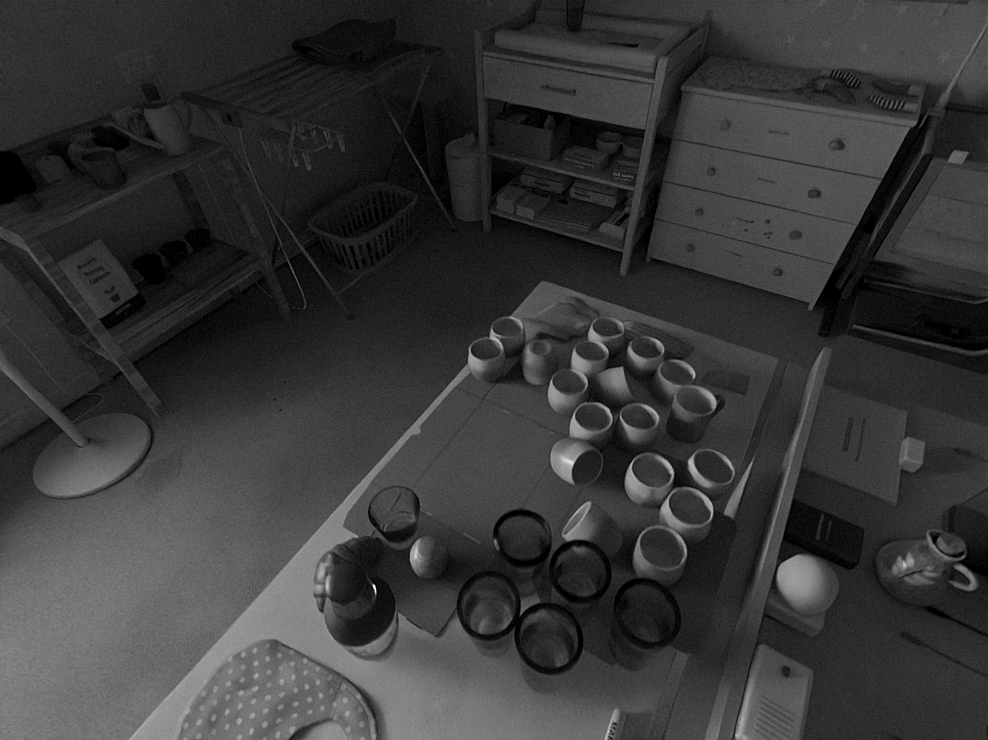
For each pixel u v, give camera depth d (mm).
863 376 2201
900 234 1967
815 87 2049
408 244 2912
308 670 809
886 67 2126
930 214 2091
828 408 1125
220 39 2178
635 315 1360
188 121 1903
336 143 2871
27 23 1686
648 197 2732
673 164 2371
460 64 3054
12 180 1626
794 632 836
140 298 2064
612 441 1091
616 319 1230
